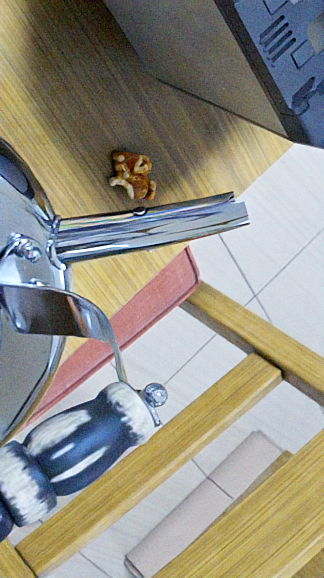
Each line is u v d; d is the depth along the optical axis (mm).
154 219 406
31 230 403
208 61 426
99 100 537
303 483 824
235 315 1009
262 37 381
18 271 404
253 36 374
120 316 978
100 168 557
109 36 523
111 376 1682
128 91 546
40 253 395
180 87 489
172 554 1862
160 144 576
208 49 414
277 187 1733
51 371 444
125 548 1906
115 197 573
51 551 866
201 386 1834
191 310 1065
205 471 1952
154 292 996
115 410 311
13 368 427
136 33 475
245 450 1959
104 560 1883
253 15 373
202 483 1951
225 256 1728
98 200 566
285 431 2060
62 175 543
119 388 315
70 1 498
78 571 1851
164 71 489
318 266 1894
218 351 1821
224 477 1936
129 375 1708
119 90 542
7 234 396
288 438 2078
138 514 1884
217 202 405
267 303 1848
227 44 392
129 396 313
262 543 792
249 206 1711
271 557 778
